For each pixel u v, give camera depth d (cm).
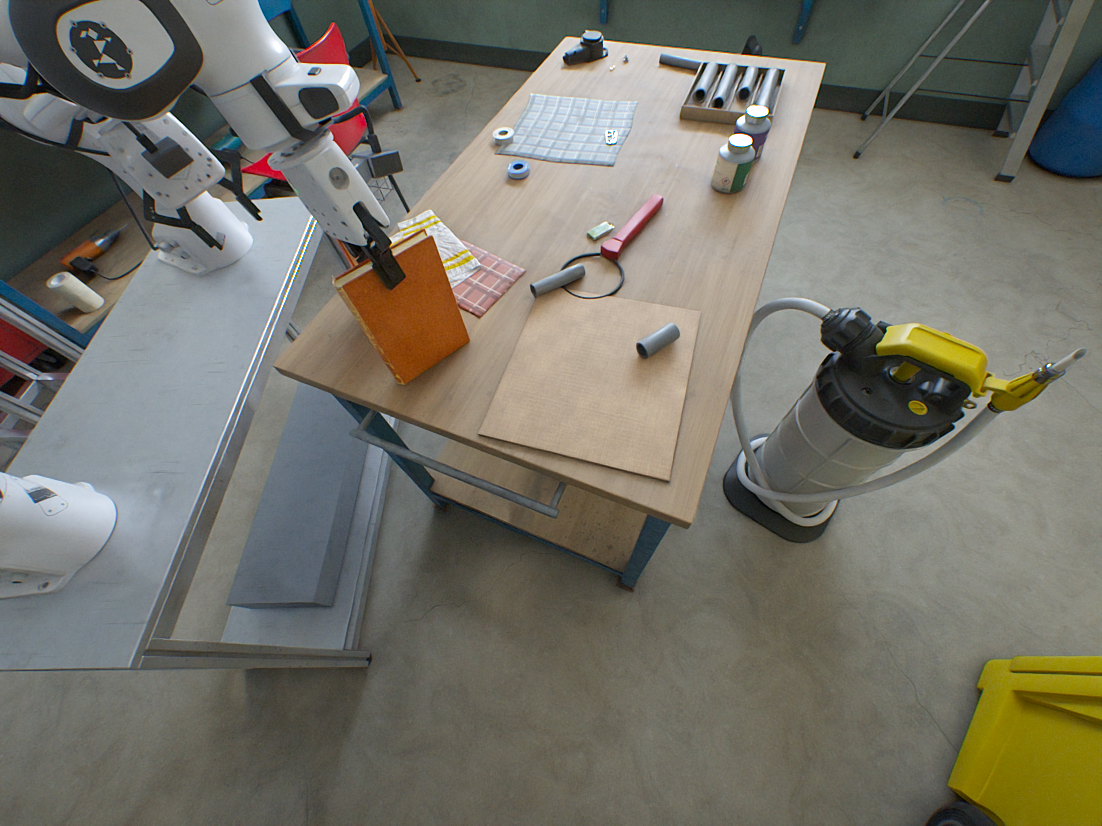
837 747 110.9
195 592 141.4
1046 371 72.4
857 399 89.5
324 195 46.2
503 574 137.5
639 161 101.3
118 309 95.8
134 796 115.9
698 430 66.2
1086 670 91.9
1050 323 169.9
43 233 202.2
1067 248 188.3
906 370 87.4
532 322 78.6
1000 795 94.9
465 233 92.8
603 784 110.5
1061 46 173.3
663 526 73.6
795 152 98.9
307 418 141.5
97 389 84.8
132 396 83.3
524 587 135.2
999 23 202.6
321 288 208.4
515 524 126.7
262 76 37.7
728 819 105.6
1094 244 188.4
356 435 75.1
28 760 121.6
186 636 134.9
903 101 204.9
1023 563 128.8
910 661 118.8
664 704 117.9
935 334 82.3
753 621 126.2
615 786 110.1
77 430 80.3
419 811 110.4
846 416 90.6
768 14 231.0
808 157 232.6
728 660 121.9
